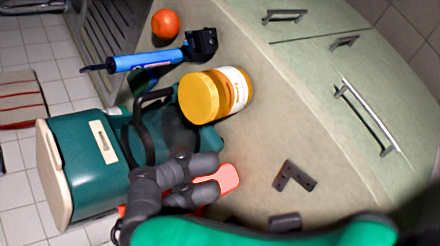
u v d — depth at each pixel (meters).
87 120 0.466
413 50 0.743
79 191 0.386
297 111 0.373
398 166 0.334
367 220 0.065
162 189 0.200
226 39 0.480
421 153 0.379
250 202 0.468
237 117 0.480
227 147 0.510
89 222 0.736
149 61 0.539
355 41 0.630
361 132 0.366
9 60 1.066
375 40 0.713
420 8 0.691
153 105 0.609
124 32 0.816
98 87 1.048
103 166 0.416
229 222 0.495
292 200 0.387
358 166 0.298
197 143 0.524
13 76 0.951
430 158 0.379
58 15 1.339
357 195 0.290
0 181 0.744
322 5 0.735
